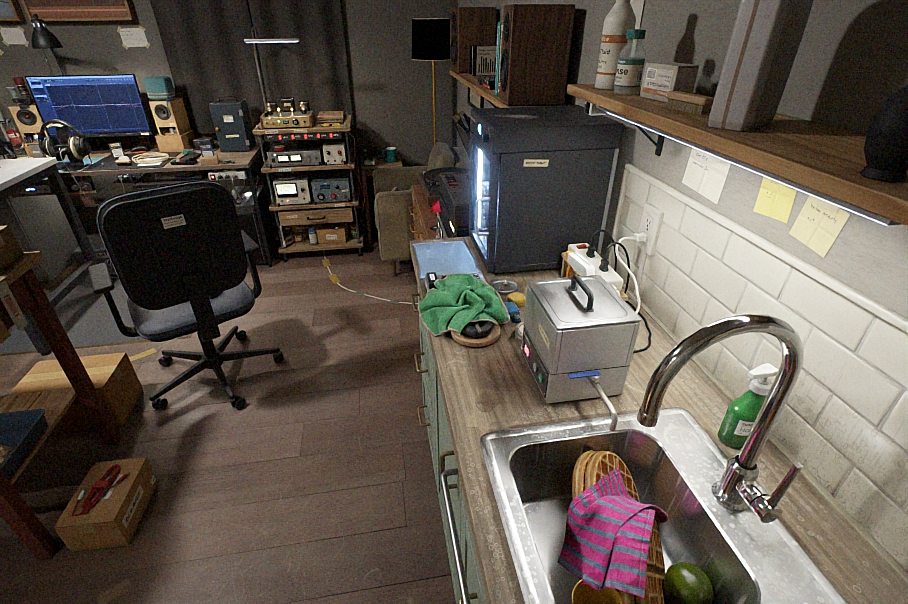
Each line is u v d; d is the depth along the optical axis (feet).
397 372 7.771
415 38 10.187
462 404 3.075
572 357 2.867
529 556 2.209
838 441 2.408
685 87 2.848
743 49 2.069
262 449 6.412
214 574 4.987
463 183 6.244
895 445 2.140
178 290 5.901
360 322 9.026
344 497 5.774
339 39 10.535
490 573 2.150
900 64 1.991
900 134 1.455
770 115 2.275
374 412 6.996
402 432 6.662
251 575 4.977
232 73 10.506
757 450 2.237
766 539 2.276
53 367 6.732
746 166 2.024
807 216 2.481
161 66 10.327
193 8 9.802
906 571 2.142
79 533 5.048
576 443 2.856
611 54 3.242
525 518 2.375
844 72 2.226
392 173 10.931
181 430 6.708
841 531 2.318
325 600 4.764
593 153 4.068
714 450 2.734
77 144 9.097
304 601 4.756
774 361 2.764
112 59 10.115
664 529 2.764
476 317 3.685
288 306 9.524
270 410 7.041
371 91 11.290
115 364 6.786
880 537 2.240
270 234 11.674
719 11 2.961
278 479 5.999
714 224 3.151
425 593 4.819
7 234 4.945
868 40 2.108
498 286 4.381
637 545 2.214
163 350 7.804
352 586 4.878
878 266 2.153
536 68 4.906
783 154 1.849
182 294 5.958
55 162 8.738
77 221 9.275
